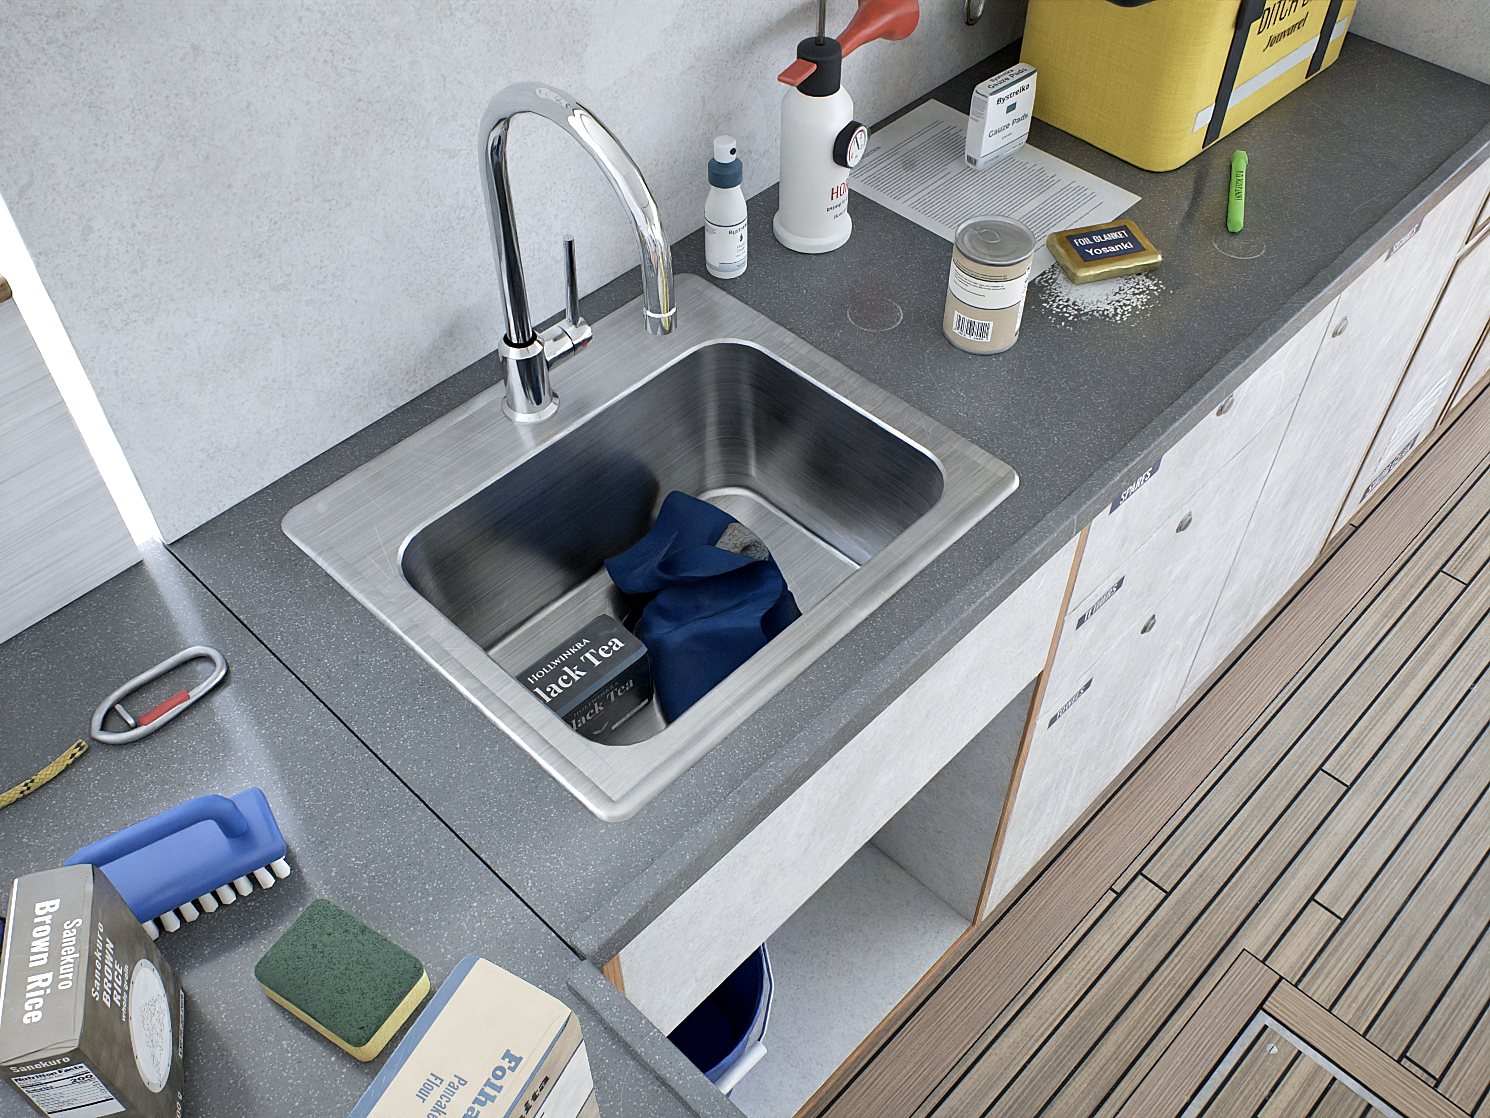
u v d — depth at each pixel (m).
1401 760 2.118
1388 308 1.694
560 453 1.272
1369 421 1.993
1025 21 1.737
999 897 1.858
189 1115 0.856
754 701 1.061
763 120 1.456
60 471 1.054
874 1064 1.803
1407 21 1.706
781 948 1.820
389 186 1.141
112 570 1.141
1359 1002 1.861
